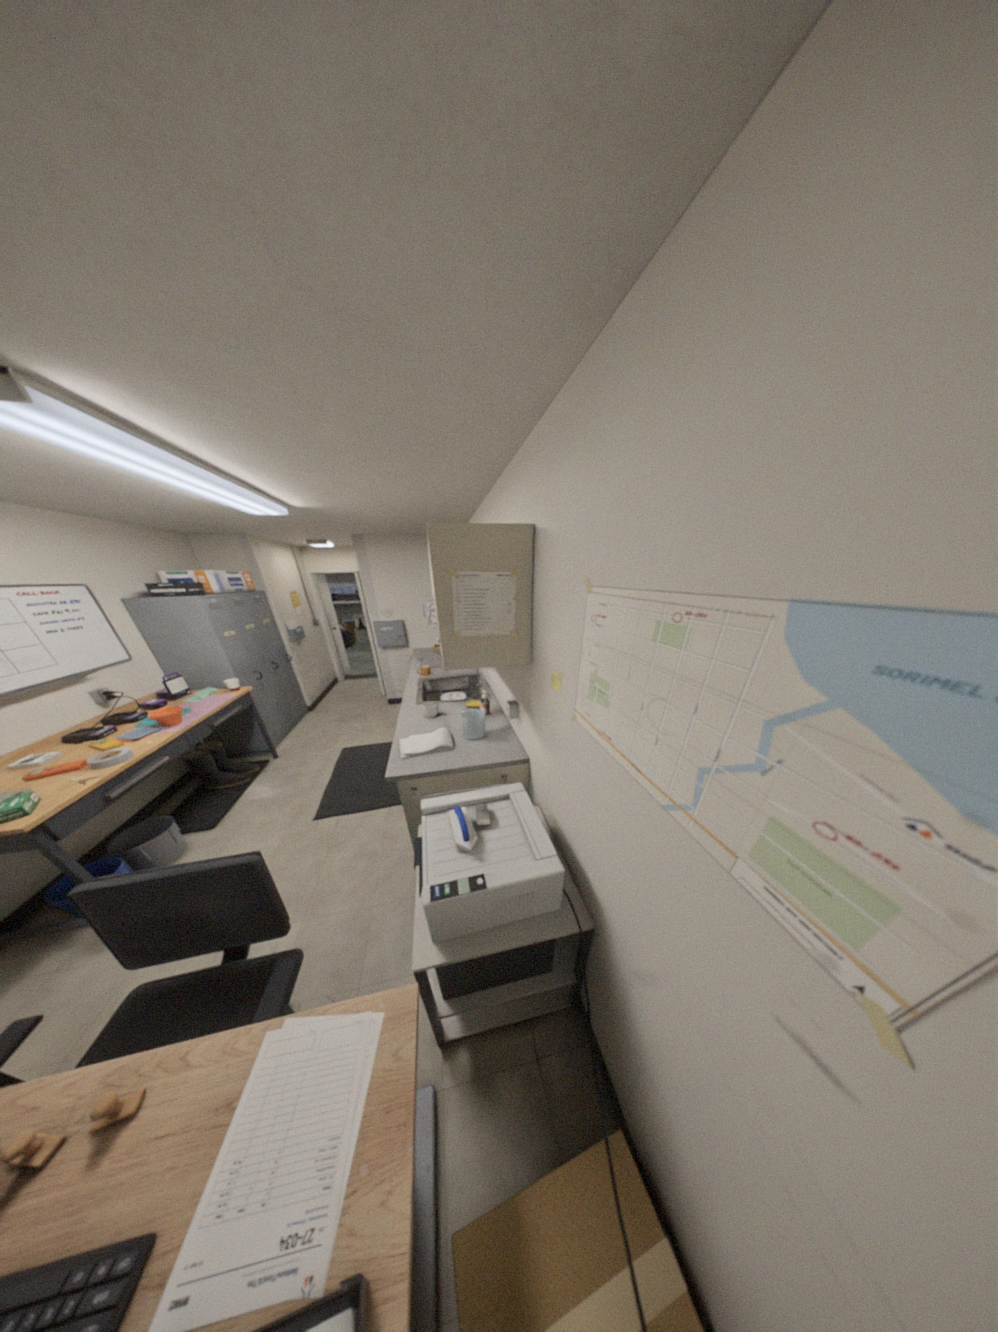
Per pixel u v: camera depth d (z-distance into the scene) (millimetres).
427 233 362
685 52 240
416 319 483
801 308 256
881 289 213
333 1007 673
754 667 328
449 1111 868
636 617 511
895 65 196
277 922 901
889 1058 259
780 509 289
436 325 496
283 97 258
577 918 836
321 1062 596
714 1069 463
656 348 407
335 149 290
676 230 359
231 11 218
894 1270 273
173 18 221
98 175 305
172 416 751
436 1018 885
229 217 342
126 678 1960
